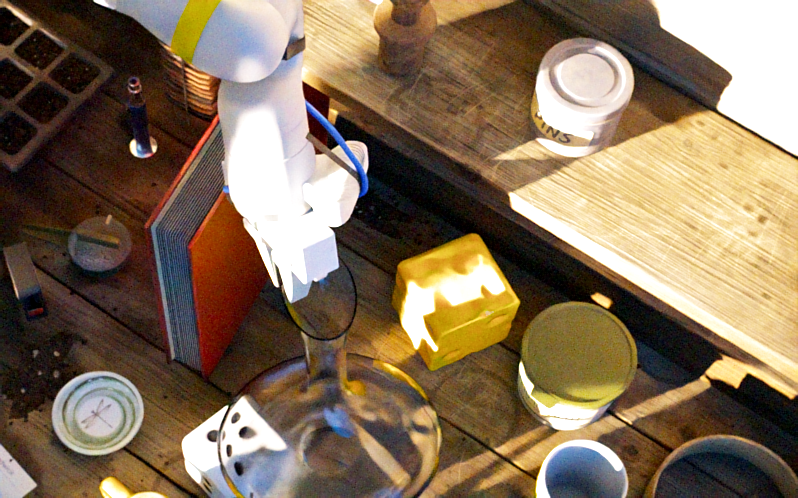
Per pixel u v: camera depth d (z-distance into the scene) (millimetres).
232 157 1212
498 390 1672
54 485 1586
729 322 1261
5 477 1584
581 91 1273
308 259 1235
